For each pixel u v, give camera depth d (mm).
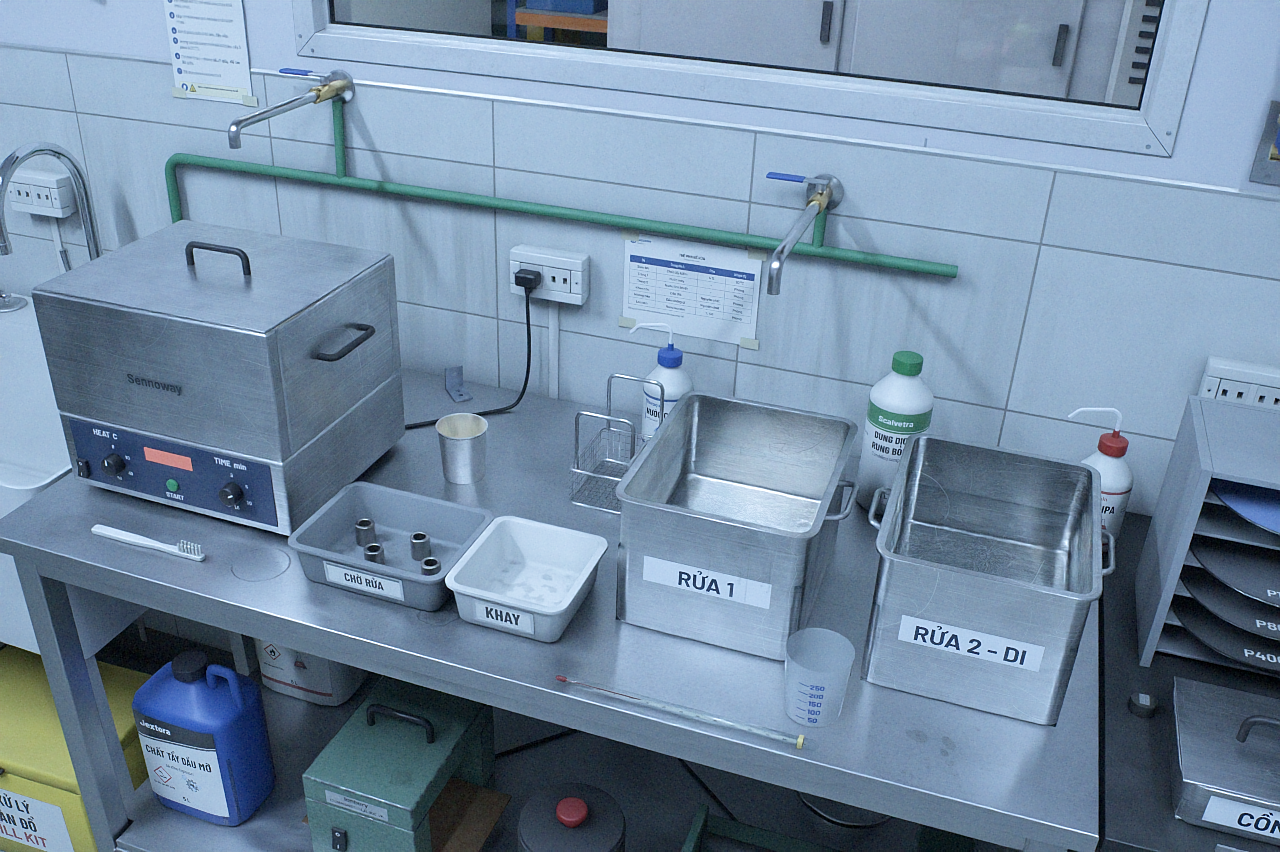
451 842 1726
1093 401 1587
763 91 1545
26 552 1470
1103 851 1111
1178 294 1485
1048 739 1222
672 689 1272
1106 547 1532
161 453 1486
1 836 2066
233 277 1487
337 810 1628
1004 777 1171
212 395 1411
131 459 1512
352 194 1838
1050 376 1592
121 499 1564
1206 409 1328
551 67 1629
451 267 1838
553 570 1451
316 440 1489
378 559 1425
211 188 1925
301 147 1830
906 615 1231
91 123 1948
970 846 1620
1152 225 1457
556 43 1642
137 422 1478
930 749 1204
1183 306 1489
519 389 1901
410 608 1381
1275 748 1130
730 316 1712
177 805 1809
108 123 1936
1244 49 1335
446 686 1344
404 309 1905
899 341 1643
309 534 1423
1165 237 1458
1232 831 1105
